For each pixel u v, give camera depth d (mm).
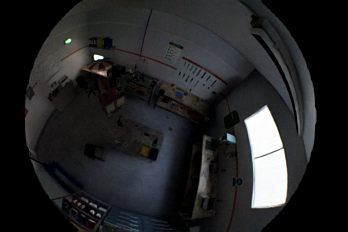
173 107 3406
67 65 1565
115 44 2118
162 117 3303
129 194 1664
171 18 1406
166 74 2836
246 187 998
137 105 3191
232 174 1484
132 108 3054
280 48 111
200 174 1756
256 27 136
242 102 2038
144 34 1807
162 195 1924
